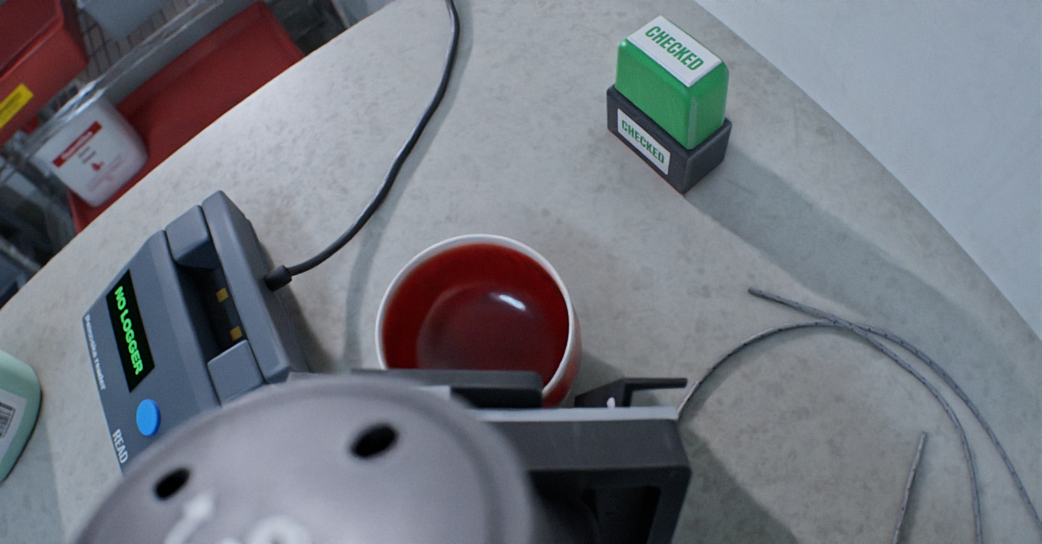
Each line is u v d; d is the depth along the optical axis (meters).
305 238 0.355
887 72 0.296
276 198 0.368
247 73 1.380
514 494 0.062
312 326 0.334
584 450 0.165
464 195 0.356
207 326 0.313
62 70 0.932
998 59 0.228
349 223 0.356
